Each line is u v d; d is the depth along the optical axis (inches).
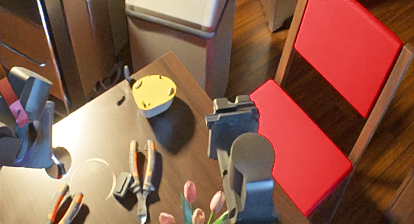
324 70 55.91
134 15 61.68
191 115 46.83
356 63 51.38
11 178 41.91
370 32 48.22
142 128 45.73
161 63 50.50
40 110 24.72
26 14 62.10
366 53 49.69
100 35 67.27
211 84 68.05
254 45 93.32
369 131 53.45
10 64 74.73
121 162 43.51
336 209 70.33
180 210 41.07
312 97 86.55
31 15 61.99
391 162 79.15
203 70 65.17
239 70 89.46
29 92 23.83
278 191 42.46
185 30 60.40
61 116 77.42
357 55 50.85
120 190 40.84
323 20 53.18
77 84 74.19
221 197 33.19
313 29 55.00
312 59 56.93
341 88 54.64
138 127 45.78
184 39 62.06
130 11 61.59
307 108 85.07
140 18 61.68
